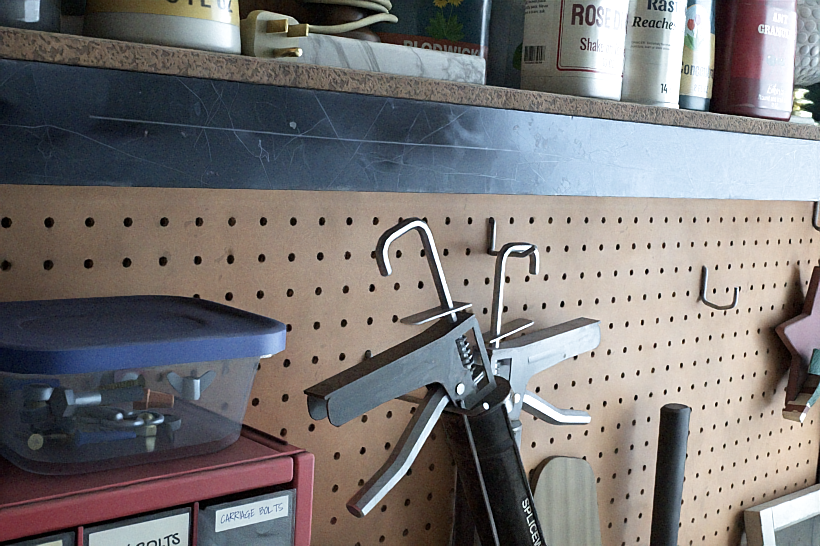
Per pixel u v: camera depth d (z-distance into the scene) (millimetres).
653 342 1073
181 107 477
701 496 1174
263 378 750
